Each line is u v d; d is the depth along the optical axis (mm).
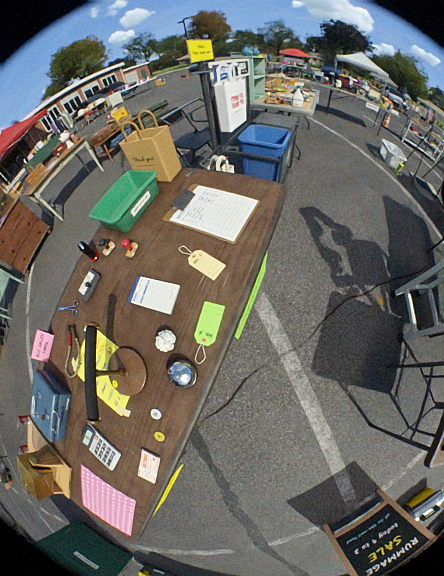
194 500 799
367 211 1509
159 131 587
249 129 1079
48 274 1612
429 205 1538
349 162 1818
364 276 1286
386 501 426
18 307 1524
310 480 804
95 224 1756
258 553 461
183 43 11301
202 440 999
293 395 1063
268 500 770
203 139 1382
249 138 1149
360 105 3320
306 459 881
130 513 282
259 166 1174
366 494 624
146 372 480
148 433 422
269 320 1246
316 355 1136
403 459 679
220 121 747
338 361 1103
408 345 1051
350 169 1760
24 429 922
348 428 922
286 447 936
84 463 362
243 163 1200
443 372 880
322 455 875
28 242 1527
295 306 1262
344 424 939
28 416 400
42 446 350
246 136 1088
